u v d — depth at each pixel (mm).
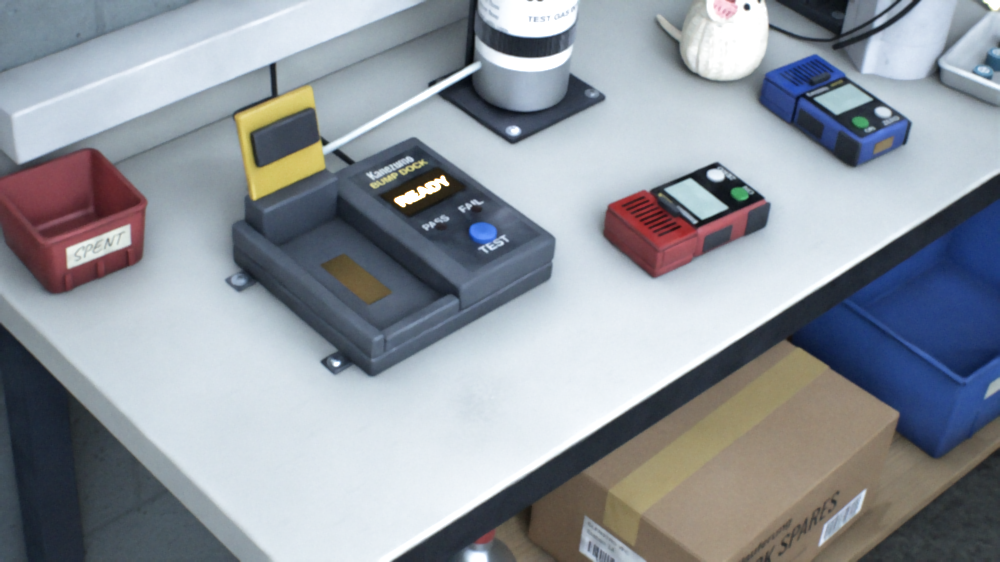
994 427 2335
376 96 1593
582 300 1393
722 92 1646
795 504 1971
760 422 2061
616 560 2000
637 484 1966
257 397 1277
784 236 1480
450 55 1656
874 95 1664
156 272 1376
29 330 1329
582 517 2013
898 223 1508
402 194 1407
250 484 1210
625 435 1322
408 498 1212
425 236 1368
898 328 2472
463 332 1351
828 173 1558
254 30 1456
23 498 1595
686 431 2039
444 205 1401
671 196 1454
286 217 1370
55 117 1352
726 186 1471
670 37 1715
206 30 1436
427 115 1576
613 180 1522
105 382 1276
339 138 1490
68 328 1317
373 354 1286
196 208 1443
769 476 1993
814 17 1755
